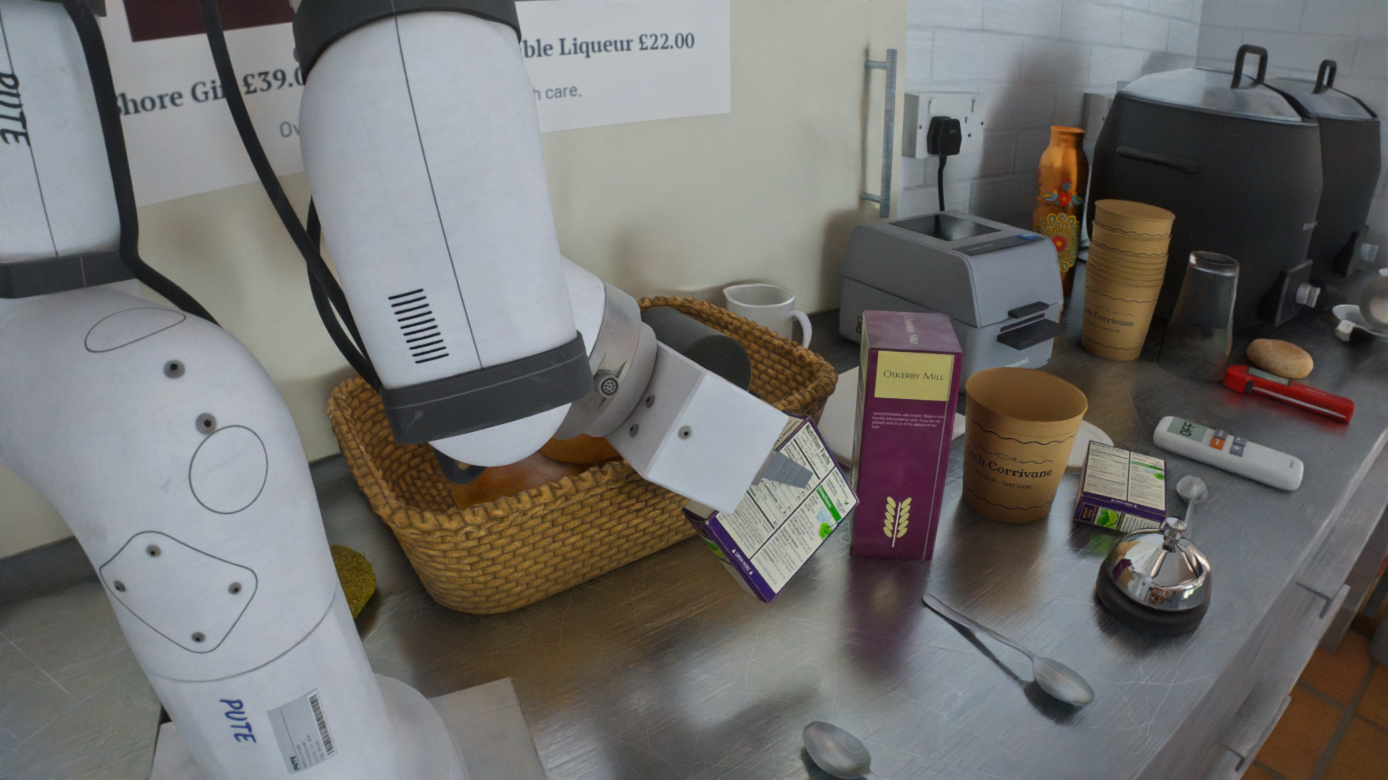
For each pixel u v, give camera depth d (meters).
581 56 0.652
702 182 0.780
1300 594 0.668
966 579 0.534
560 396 0.268
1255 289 0.891
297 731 0.234
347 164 0.212
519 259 0.244
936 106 0.957
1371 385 0.809
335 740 0.249
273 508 0.213
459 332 0.248
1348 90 1.232
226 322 0.552
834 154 0.872
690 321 0.384
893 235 0.810
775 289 0.838
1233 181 0.832
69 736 0.383
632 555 0.548
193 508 0.188
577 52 0.649
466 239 0.232
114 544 0.182
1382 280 0.968
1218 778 0.851
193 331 0.199
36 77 0.219
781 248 0.876
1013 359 0.804
